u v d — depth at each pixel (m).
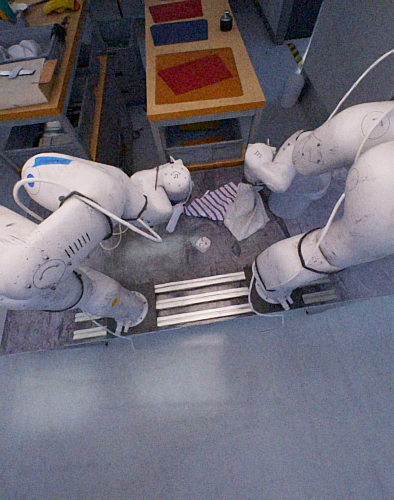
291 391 1.360
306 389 1.359
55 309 0.394
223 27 1.069
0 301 0.302
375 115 0.304
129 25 2.254
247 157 0.590
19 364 1.518
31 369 1.500
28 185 0.292
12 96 0.881
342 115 0.323
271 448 1.254
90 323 0.808
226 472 1.223
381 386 1.343
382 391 1.332
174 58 1.008
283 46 2.961
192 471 1.233
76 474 1.258
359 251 0.315
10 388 1.460
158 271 0.876
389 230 0.256
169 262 0.889
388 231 0.257
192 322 0.788
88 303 0.493
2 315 1.667
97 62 1.587
